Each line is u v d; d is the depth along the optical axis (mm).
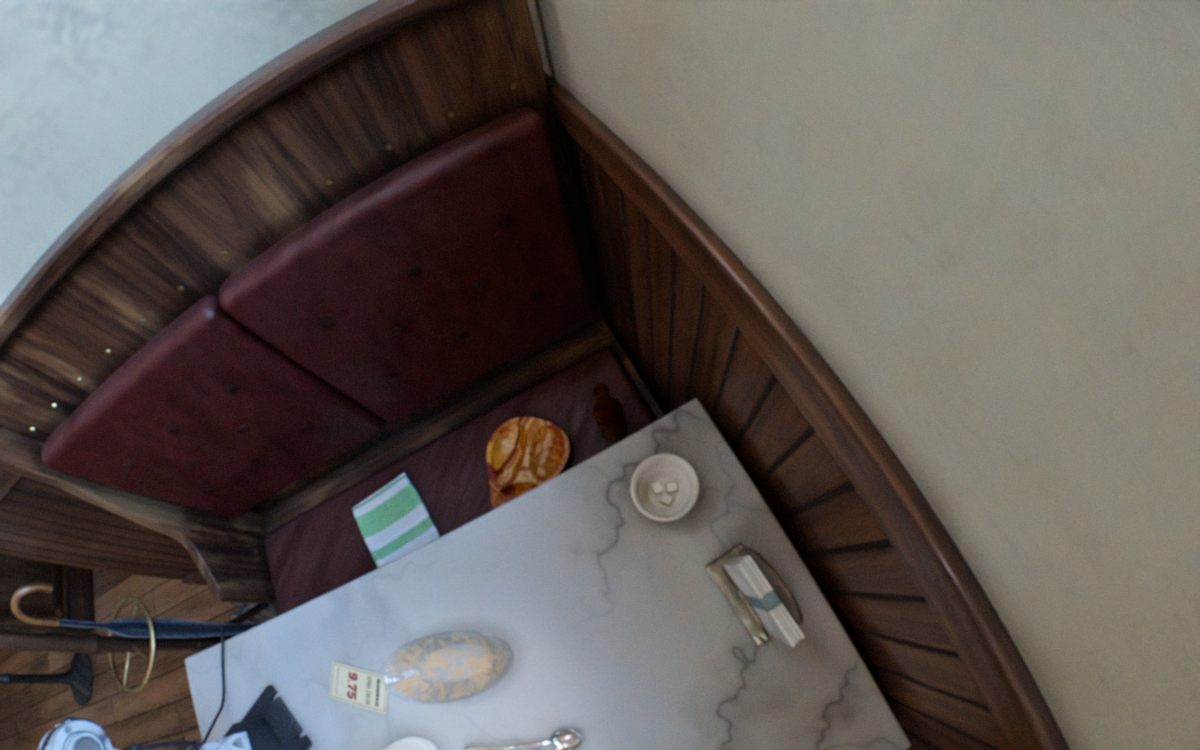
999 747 242
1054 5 75
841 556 447
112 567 897
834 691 447
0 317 287
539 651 525
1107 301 105
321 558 889
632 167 443
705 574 541
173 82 326
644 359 967
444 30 409
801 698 451
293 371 637
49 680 1003
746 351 454
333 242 501
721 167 325
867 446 289
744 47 223
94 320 402
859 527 379
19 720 1047
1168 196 70
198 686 528
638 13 294
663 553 561
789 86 211
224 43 332
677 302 582
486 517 614
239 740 422
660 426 638
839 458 330
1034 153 110
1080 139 91
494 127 513
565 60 484
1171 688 92
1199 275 69
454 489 923
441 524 893
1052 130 99
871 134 180
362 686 520
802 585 514
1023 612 197
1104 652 135
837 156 210
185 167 360
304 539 914
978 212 147
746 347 449
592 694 493
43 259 307
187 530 715
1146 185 76
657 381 953
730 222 359
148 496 634
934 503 260
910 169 170
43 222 317
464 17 406
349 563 877
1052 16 77
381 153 496
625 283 789
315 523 928
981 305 167
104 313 406
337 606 578
